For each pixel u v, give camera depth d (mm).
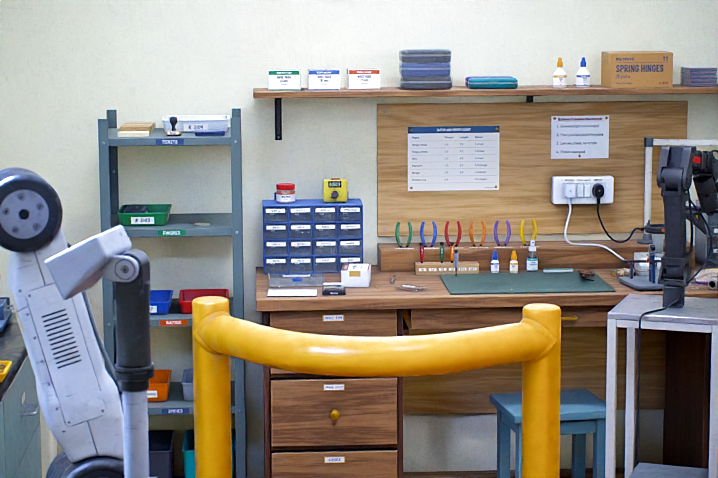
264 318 5391
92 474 2564
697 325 4945
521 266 5815
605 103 5888
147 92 5812
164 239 5887
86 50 5781
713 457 4982
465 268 5743
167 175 5856
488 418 6039
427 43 5839
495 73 5867
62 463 2618
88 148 5828
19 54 5771
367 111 5861
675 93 5718
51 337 2543
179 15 5781
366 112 5862
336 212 5798
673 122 5910
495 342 3643
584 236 5965
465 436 6044
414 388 5979
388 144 5867
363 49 5831
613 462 5081
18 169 2549
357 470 5457
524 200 5921
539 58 5867
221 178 5867
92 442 2578
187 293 5829
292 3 5796
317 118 5856
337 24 5814
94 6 5761
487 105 5867
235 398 5612
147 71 5802
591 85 5851
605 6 5854
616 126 5901
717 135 5939
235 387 5606
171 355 5946
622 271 5619
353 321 5387
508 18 5842
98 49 5783
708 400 5507
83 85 5797
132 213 5571
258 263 5916
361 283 5522
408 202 5900
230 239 5899
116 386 2585
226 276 5917
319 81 5695
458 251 5795
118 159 5839
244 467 5646
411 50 5681
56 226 2510
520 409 5433
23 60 5774
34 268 2523
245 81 5824
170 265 5901
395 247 5833
